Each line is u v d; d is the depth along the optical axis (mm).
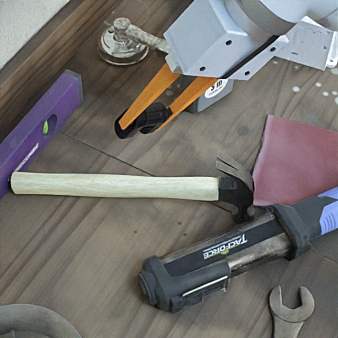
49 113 898
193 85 823
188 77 930
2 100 907
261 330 778
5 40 898
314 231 816
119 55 999
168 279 768
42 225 853
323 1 674
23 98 951
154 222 859
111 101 975
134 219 861
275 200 878
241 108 973
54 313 746
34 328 764
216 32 695
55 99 907
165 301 763
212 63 730
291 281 815
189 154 923
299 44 1002
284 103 981
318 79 1010
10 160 855
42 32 952
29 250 832
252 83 1002
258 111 971
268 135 941
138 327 777
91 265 822
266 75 1012
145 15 1083
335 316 790
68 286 805
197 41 712
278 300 791
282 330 770
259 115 966
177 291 764
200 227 857
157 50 974
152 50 1037
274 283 813
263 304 797
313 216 819
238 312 791
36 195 879
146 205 874
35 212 864
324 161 918
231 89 979
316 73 1017
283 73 1015
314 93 994
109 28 1023
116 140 934
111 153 921
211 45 700
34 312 754
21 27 918
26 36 938
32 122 883
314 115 969
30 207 868
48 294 798
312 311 784
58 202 873
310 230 813
